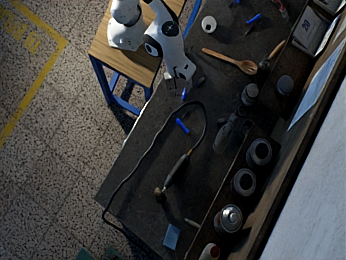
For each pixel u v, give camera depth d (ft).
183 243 6.022
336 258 1.834
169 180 6.057
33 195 9.020
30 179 9.093
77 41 9.790
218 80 6.556
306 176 3.160
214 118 6.424
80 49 9.748
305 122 3.804
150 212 6.111
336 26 5.177
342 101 3.254
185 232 6.055
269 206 3.443
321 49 5.138
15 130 9.321
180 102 6.473
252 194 4.424
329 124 3.290
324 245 2.057
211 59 6.629
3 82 9.556
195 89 6.520
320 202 2.479
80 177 9.113
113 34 6.979
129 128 9.358
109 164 9.180
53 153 9.219
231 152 6.313
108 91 8.796
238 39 6.707
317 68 4.912
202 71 6.585
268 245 3.238
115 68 7.078
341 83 3.643
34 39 9.786
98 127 9.355
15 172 9.122
